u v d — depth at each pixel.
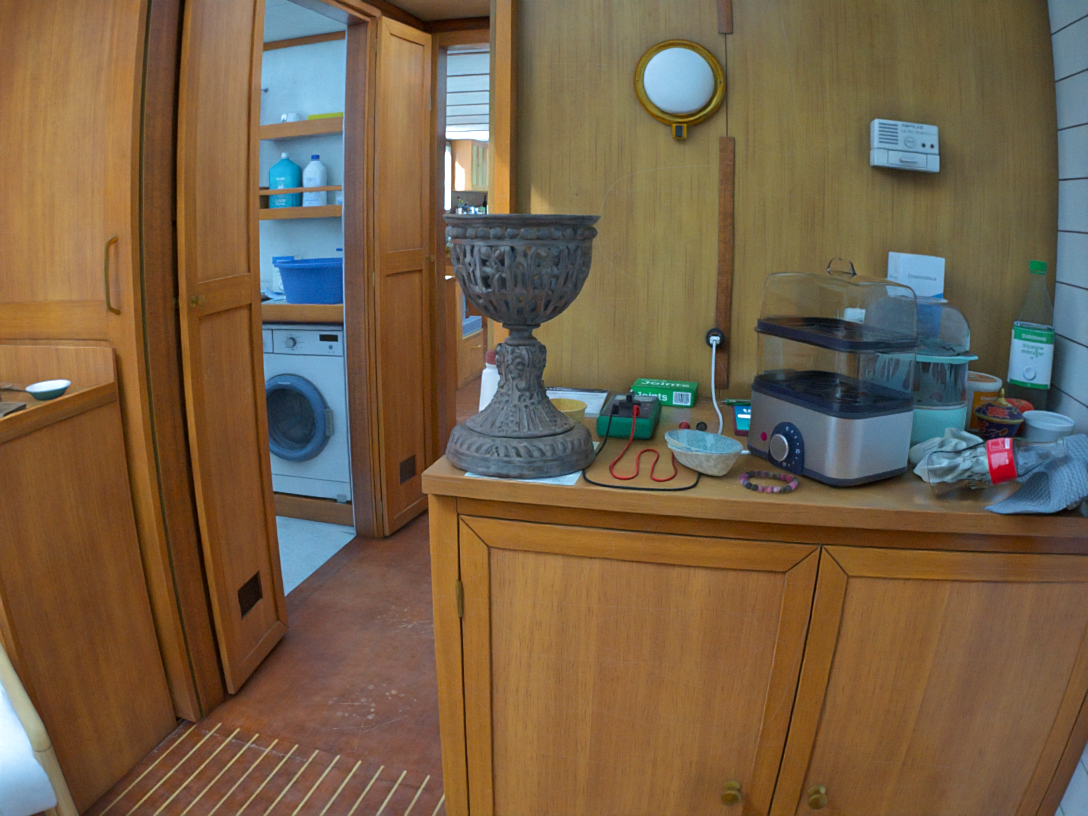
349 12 2.404
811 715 0.915
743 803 0.972
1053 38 1.023
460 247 0.896
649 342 1.340
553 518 0.934
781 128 1.203
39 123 1.500
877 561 0.852
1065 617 0.808
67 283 1.569
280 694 1.964
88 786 1.416
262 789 1.578
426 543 2.990
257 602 2.106
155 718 1.683
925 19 1.091
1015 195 1.124
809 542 0.867
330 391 2.998
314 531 3.042
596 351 1.366
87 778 1.417
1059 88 1.037
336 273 2.947
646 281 1.318
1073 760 0.838
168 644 1.730
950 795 0.898
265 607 2.143
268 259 3.451
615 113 1.262
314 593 2.554
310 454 3.043
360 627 2.349
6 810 0.888
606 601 0.947
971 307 1.190
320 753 1.732
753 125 1.213
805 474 0.913
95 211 1.508
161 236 1.594
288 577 2.643
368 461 2.951
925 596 0.850
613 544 0.923
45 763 0.948
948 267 1.185
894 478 0.915
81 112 1.465
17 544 1.272
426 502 3.293
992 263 1.163
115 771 1.515
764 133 1.212
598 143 1.281
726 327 1.299
